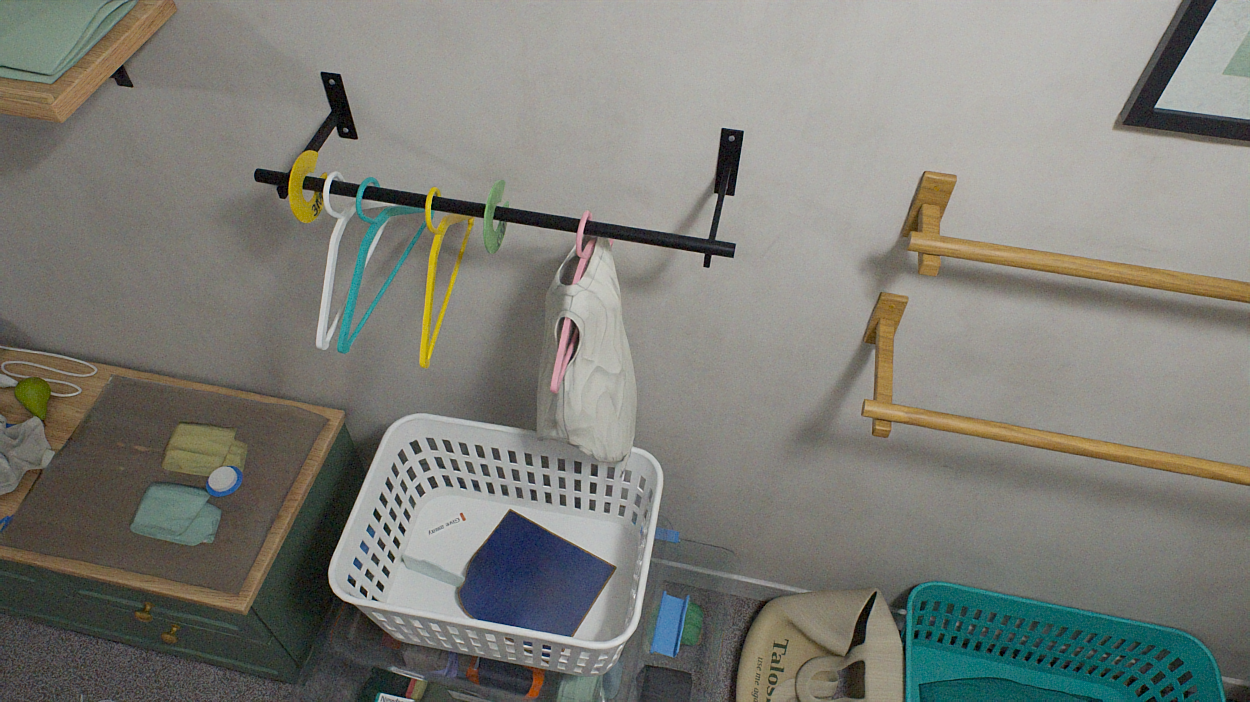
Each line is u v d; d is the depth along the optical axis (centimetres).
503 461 150.6
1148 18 87.3
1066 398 132.5
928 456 151.5
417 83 113.6
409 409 177.9
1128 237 107.8
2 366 185.1
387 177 128.0
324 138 115.8
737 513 181.1
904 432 147.7
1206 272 109.2
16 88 97.4
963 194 108.2
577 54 104.9
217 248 150.4
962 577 181.1
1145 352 121.8
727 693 194.6
